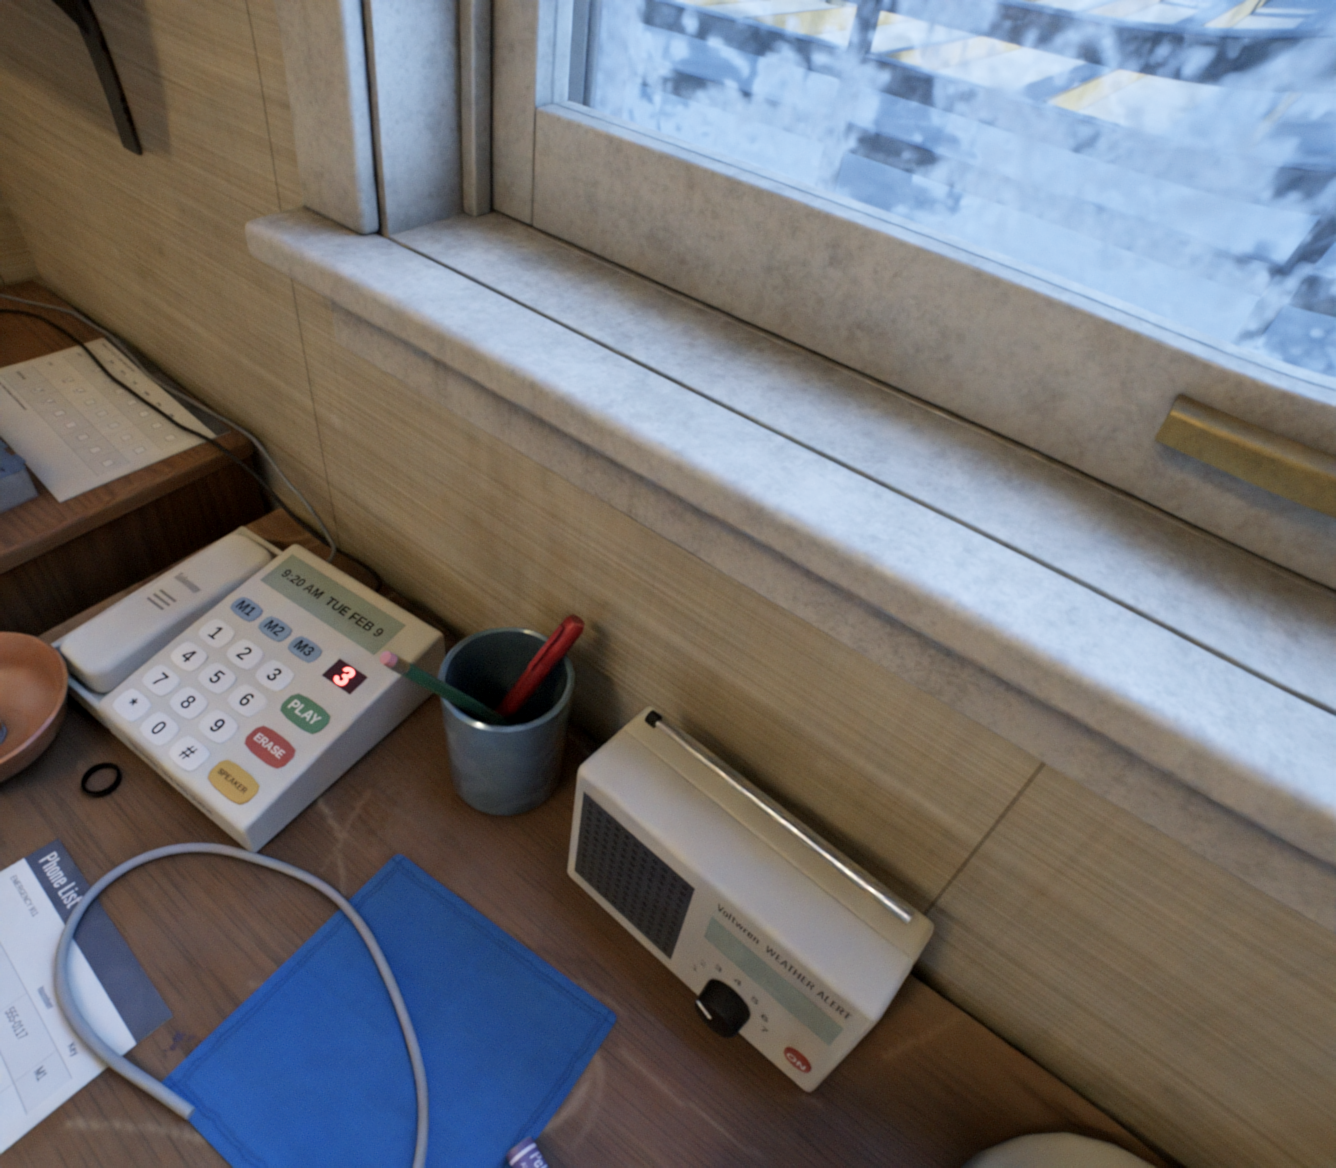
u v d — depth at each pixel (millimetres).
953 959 466
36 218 771
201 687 520
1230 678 277
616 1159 393
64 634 581
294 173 482
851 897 384
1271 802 250
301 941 450
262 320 593
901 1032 452
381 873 483
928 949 476
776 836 403
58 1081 390
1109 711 271
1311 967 328
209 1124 382
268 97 462
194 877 468
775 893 381
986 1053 448
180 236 609
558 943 467
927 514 325
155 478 624
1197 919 348
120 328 774
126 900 453
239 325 618
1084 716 278
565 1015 439
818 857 397
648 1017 444
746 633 437
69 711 536
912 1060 442
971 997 473
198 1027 412
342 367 556
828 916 376
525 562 536
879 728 411
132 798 498
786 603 391
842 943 368
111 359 732
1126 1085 429
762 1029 419
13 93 661
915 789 417
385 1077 406
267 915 458
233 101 485
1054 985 425
